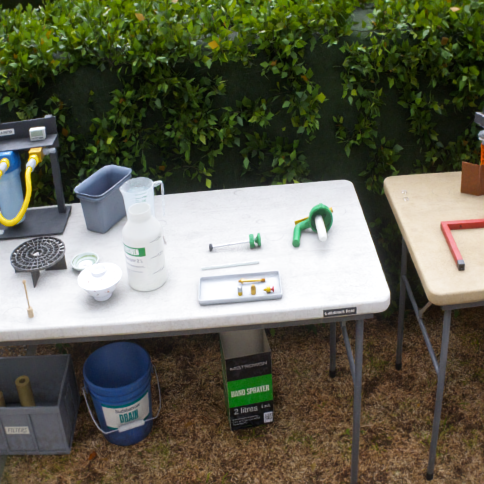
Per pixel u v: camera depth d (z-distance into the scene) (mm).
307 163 2971
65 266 2332
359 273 2202
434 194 2586
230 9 2699
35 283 2263
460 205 2507
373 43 2648
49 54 2803
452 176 2696
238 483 2567
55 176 2578
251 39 2739
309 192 2660
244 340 2813
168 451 2718
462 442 2621
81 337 2133
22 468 2661
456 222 2369
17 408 2602
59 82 2787
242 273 2217
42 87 2789
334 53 2788
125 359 2848
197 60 2784
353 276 2191
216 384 3025
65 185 2968
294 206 2579
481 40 2756
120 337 2137
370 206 3061
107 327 2080
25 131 2497
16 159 2451
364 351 3131
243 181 2993
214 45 2522
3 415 2622
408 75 2805
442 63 2770
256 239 2359
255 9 3006
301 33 2745
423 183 2662
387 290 2117
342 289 2139
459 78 2744
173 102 2842
